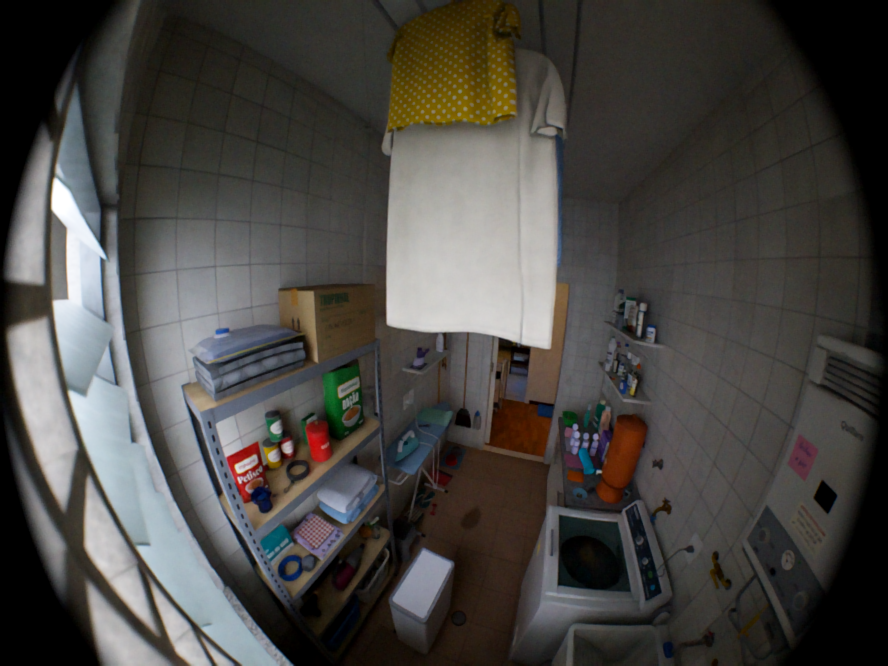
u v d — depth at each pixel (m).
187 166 0.452
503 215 0.517
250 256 0.775
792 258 0.261
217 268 0.650
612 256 2.291
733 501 0.430
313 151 0.951
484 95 0.381
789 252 0.271
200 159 0.488
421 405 2.532
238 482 0.641
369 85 0.911
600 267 2.369
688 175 0.835
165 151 0.362
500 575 1.641
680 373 1.004
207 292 0.625
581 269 2.460
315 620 0.849
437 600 1.033
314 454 0.957
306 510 1.123
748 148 0.358
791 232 0.249
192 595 0.141
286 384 0.727
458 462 3.080
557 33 0.534
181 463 0.524
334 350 0.946
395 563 1.587
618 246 2.224
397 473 2.146
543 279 0.506
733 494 0.442
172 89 0.295
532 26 0.533
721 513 0.473
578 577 0.998
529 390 4.625
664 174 1.107
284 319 0.917
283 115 0.744
